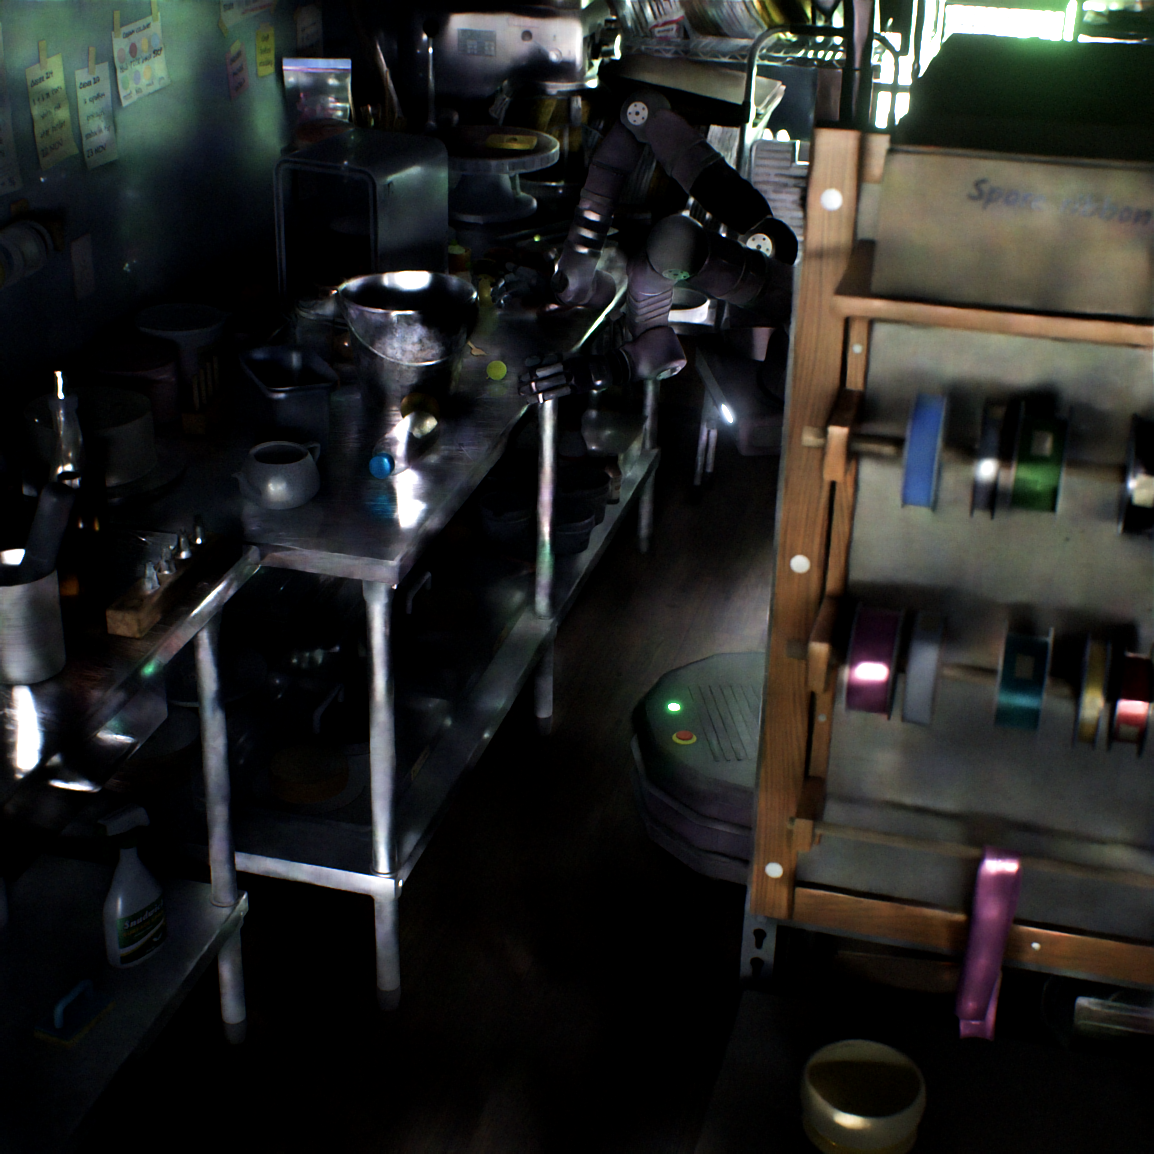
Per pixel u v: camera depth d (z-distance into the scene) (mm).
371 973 3452
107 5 3496
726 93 5241
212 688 2945
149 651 2608
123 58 3578
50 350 3468
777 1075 1898
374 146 3823
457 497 3131
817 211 1637
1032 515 1719
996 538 1738
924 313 1490
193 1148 3042
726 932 3587
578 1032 3318
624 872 3754
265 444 3075
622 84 5240
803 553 1780
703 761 3655
